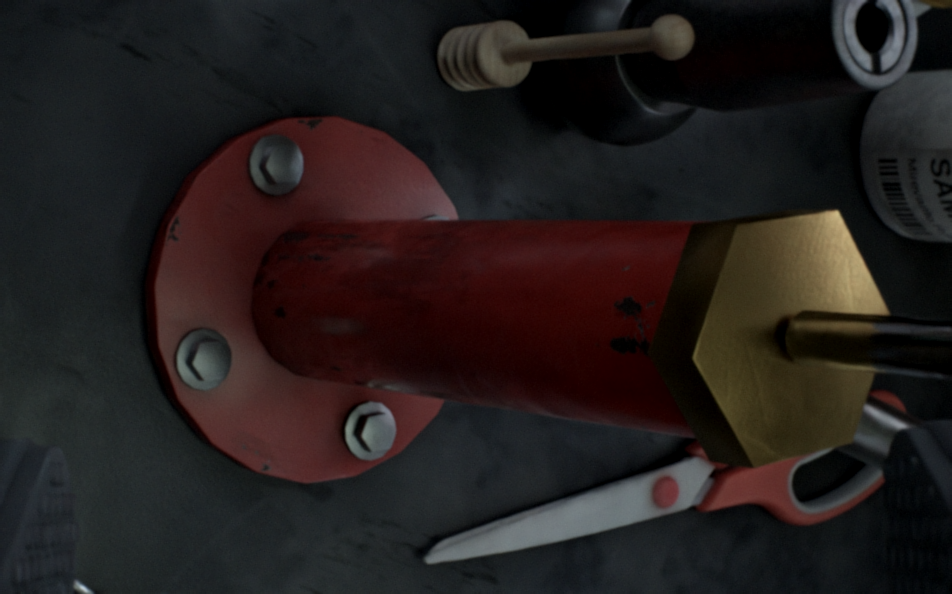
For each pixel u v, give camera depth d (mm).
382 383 507
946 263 720
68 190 523
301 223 554
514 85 605
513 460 611
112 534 534
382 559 585
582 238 427
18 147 514
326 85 567
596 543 631
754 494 654
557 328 419
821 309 390
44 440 522
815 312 380
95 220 528
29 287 517
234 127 550
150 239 537
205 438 543
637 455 639
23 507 215
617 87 569
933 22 712
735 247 376
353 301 496
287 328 531
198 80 543
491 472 606
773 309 383
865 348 362
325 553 573
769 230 381
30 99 515
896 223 689
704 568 658
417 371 479
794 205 674
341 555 577
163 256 531
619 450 634
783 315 384
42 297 520
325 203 559
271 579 563
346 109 571
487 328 442
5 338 514
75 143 523
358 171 565
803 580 685
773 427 384
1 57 510
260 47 554
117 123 530
